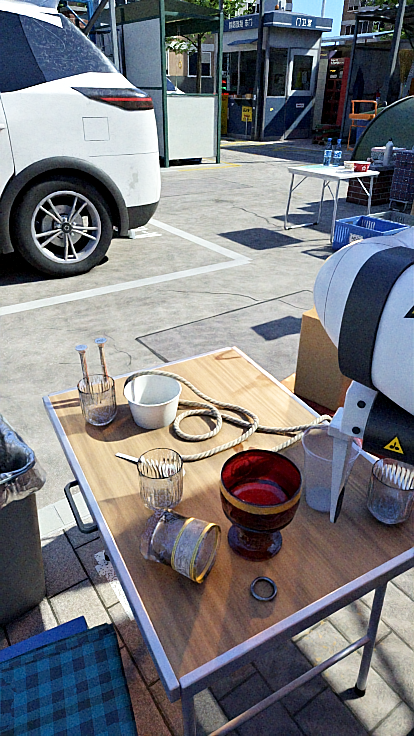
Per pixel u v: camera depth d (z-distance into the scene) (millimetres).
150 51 7716
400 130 7239
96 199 3313
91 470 901
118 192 3357
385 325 253
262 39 11641
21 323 2753
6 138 2846
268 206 5622
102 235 3450
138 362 2378
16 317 2823
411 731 211
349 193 5831
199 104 8152
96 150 3165
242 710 1055
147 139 3336
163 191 6349
